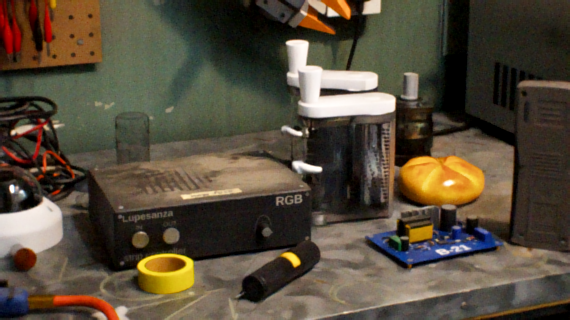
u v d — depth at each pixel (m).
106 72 1.493
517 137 1.145
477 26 1.578
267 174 1.196
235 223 1.138
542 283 1.104
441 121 1.658
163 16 1.503
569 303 1.169
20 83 1.452
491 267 1.123
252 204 1.139
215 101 1.566
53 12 1.403
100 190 1.155
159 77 1.524
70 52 1.450
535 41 1.454
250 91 1.583
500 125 1.553
